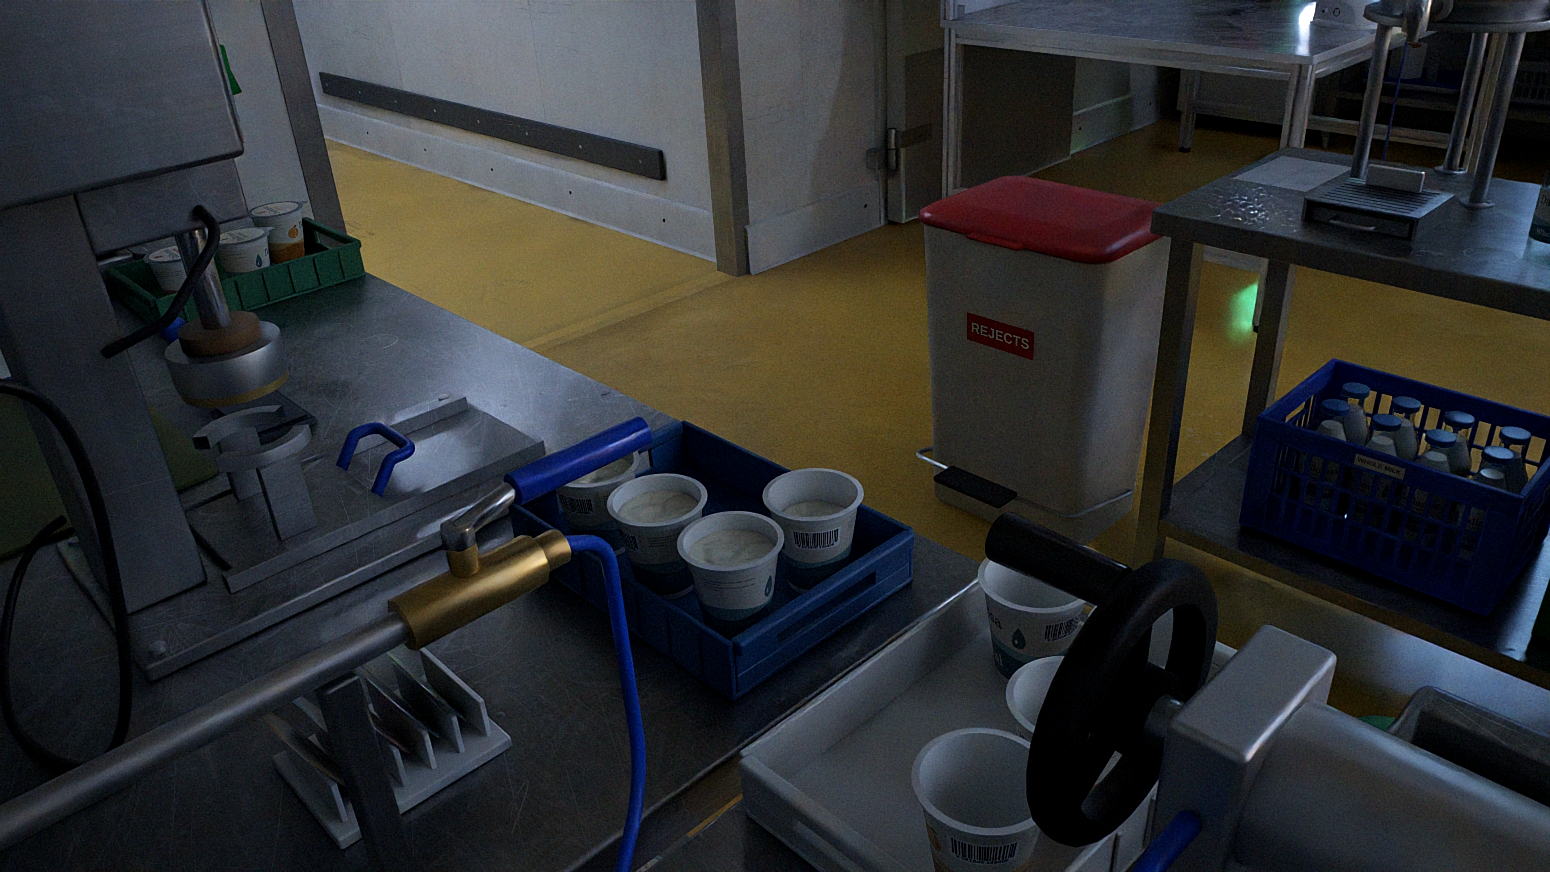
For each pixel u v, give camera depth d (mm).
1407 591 1789
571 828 675
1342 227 1650
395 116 5479
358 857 664
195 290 859
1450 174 1845
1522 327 3196
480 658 820
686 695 774
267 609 862
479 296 3848
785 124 3811
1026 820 557
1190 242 1768
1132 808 401
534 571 524
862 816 665
